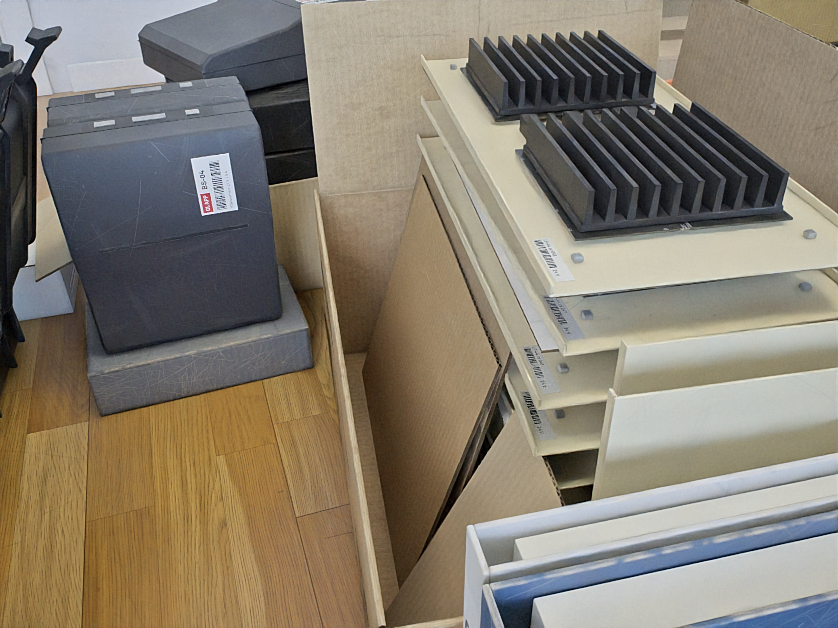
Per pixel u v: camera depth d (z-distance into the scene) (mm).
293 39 894
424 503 614
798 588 300
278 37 881
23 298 962
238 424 819
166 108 756
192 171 709
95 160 675
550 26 760
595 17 763
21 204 758
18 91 720
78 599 648
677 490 329
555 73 614
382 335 811
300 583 658
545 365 471
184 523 712
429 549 575
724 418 366
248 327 860
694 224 449
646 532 322
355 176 783
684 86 756
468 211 636
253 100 887
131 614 636
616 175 452
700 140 482
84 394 862
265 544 692
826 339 397
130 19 1641
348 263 836
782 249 436
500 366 510
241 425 818
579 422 484
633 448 366
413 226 754
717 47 698
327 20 724
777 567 308
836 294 465
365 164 781
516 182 510
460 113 613
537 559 300
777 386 360
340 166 777
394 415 726
